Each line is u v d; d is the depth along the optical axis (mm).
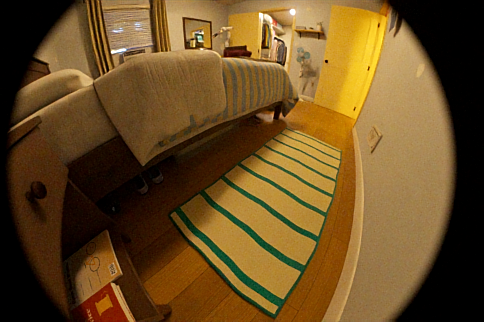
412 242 137
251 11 2023
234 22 2285
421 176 183
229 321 278
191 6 1735
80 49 924
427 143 175
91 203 307
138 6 1135
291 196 676
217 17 2283
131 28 1346
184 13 1763
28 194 70
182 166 865
